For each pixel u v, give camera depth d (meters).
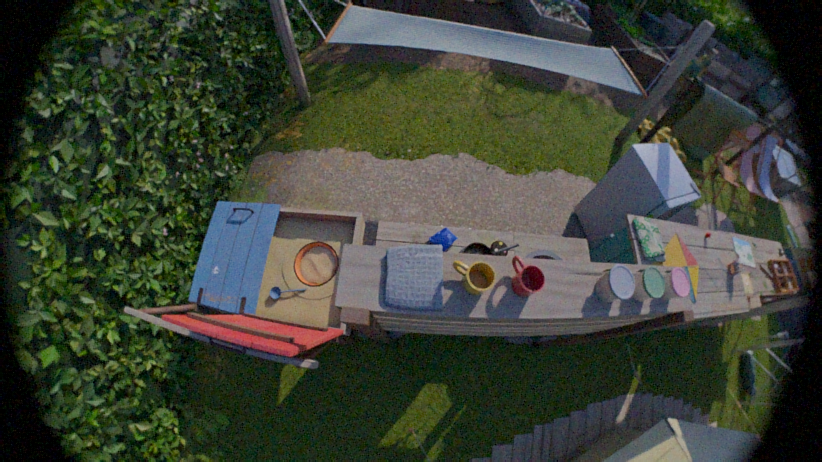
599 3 3.683
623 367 1.593
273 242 1.433
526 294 0.595
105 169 0.839
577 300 0.623
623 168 1.472
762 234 2.123
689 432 0.919
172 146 1.336
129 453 0.818
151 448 0.983
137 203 1.088
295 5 2.372
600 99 2.815
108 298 0.924
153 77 1.023
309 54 2.957
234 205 1.429
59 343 0.608
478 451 1.410
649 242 1.008
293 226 1.474
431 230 1.333
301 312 1.292
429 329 0.930
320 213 1.436
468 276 0.640
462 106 2.553
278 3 1.508
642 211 1.383
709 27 1.046
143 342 1.124
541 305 0.619
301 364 0.752
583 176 2.272
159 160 1.243
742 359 1.470
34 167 0.495
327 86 2.661
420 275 0.631
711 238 1.048
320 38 3.136
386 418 1.503
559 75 2.943
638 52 2.708
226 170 1.942
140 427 0.919
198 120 1.535
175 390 1.307
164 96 1.153
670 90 3.256
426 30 1.898
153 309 0.889
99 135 0.793
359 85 2.661
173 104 1.239
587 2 3.766
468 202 2.115
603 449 1.211
